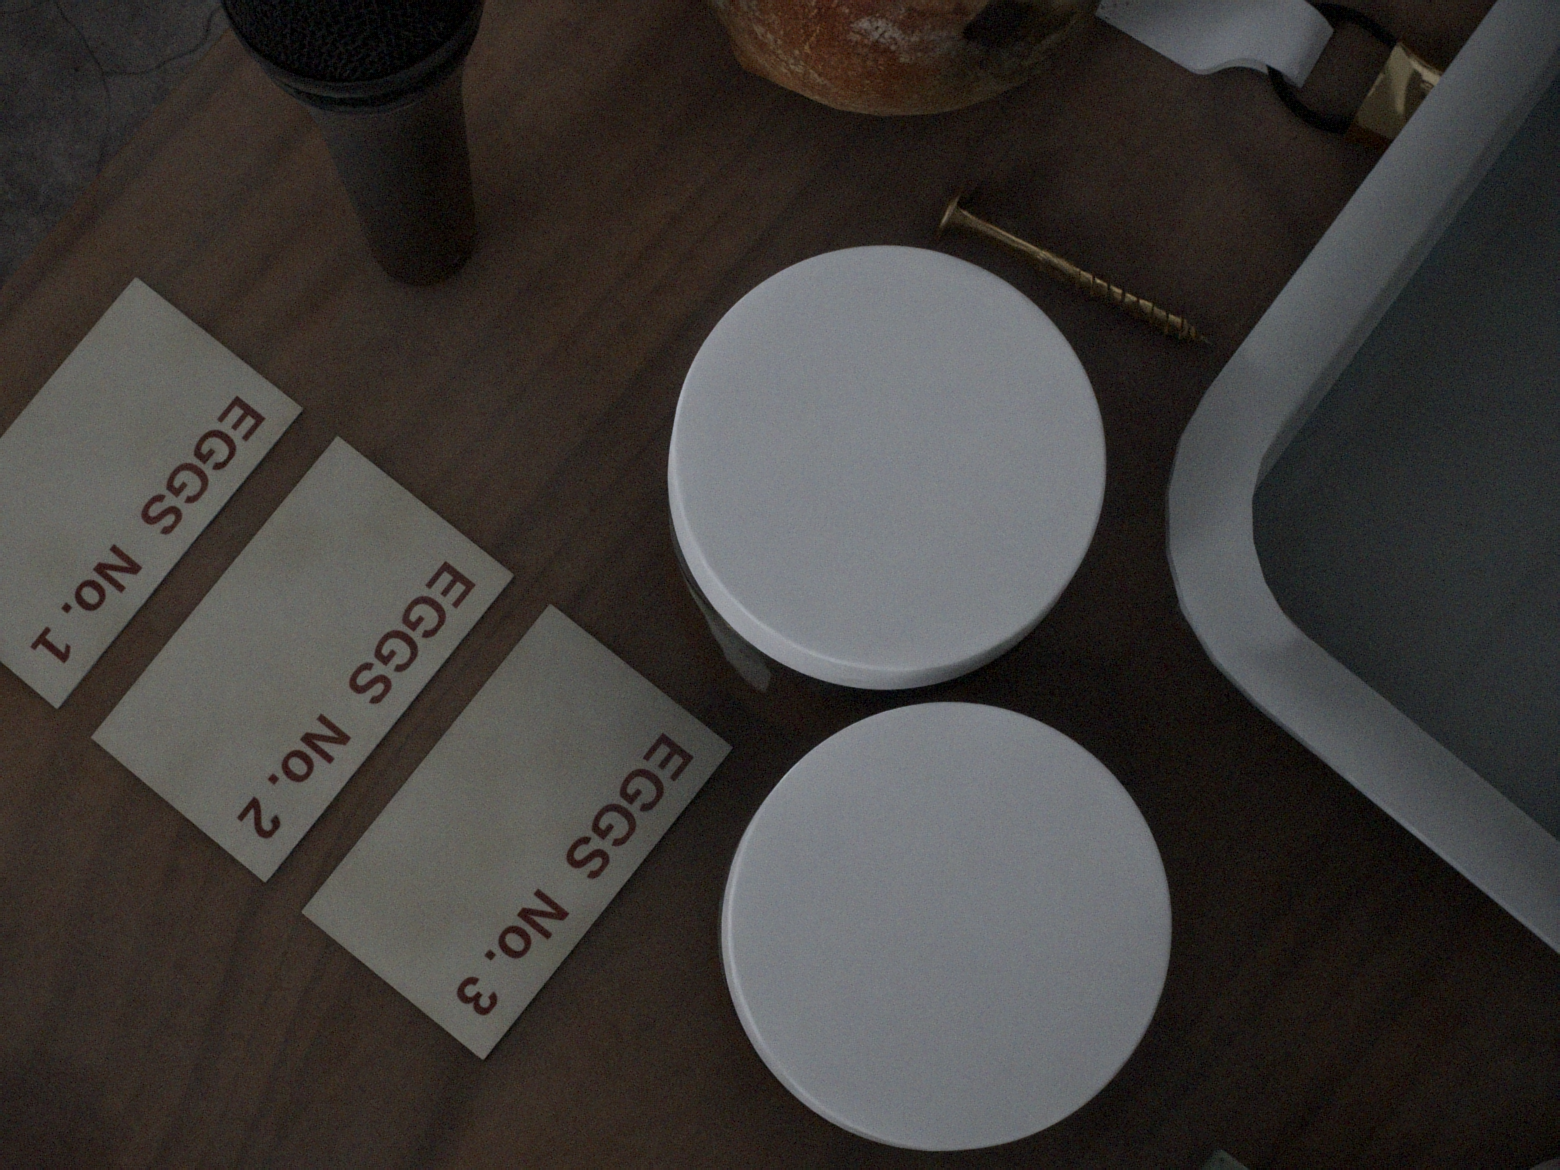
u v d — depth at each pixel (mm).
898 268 475
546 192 582
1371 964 555
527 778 560
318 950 556
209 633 566
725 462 469
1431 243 513
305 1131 550
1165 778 561
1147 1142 549
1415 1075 551
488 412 574
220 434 572
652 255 579
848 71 521
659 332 577
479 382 575
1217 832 559
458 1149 550
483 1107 551
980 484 469
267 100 586
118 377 575
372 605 566
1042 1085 452
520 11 589
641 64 587
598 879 557
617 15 588
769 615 465
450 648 565
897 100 532
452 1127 550
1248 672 473
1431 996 553
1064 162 583
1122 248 579
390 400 575
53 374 576
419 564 568
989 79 538
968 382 472
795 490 469
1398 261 485
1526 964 554
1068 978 455
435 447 573
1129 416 573
